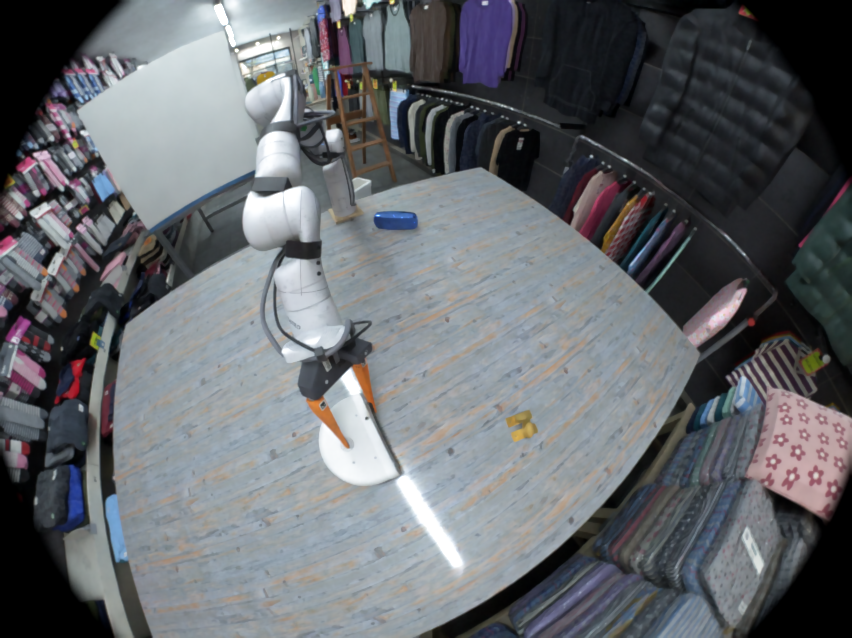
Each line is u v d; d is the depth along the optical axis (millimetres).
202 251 2174
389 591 333
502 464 480
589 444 490
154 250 1388
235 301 718
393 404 555
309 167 3129
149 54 1166
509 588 813
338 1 1416
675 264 1030
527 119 1394
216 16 1260
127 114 547
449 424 531
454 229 890
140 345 614
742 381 554
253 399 546
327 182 806
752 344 702
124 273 1113
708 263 843
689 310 1039
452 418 538
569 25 558
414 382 584
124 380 531
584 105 794
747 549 165
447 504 438
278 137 280
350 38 1941
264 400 547
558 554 890
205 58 642
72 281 693
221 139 1086
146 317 685
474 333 655
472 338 647
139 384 532
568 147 1276
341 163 751
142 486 364
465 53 1086
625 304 714
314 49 2730
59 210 538
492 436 514
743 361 707
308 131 489
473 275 765
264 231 264
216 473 433
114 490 564
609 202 977
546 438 506
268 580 315
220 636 195
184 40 1443
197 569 286
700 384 1073
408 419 537
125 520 289
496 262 798
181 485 397
